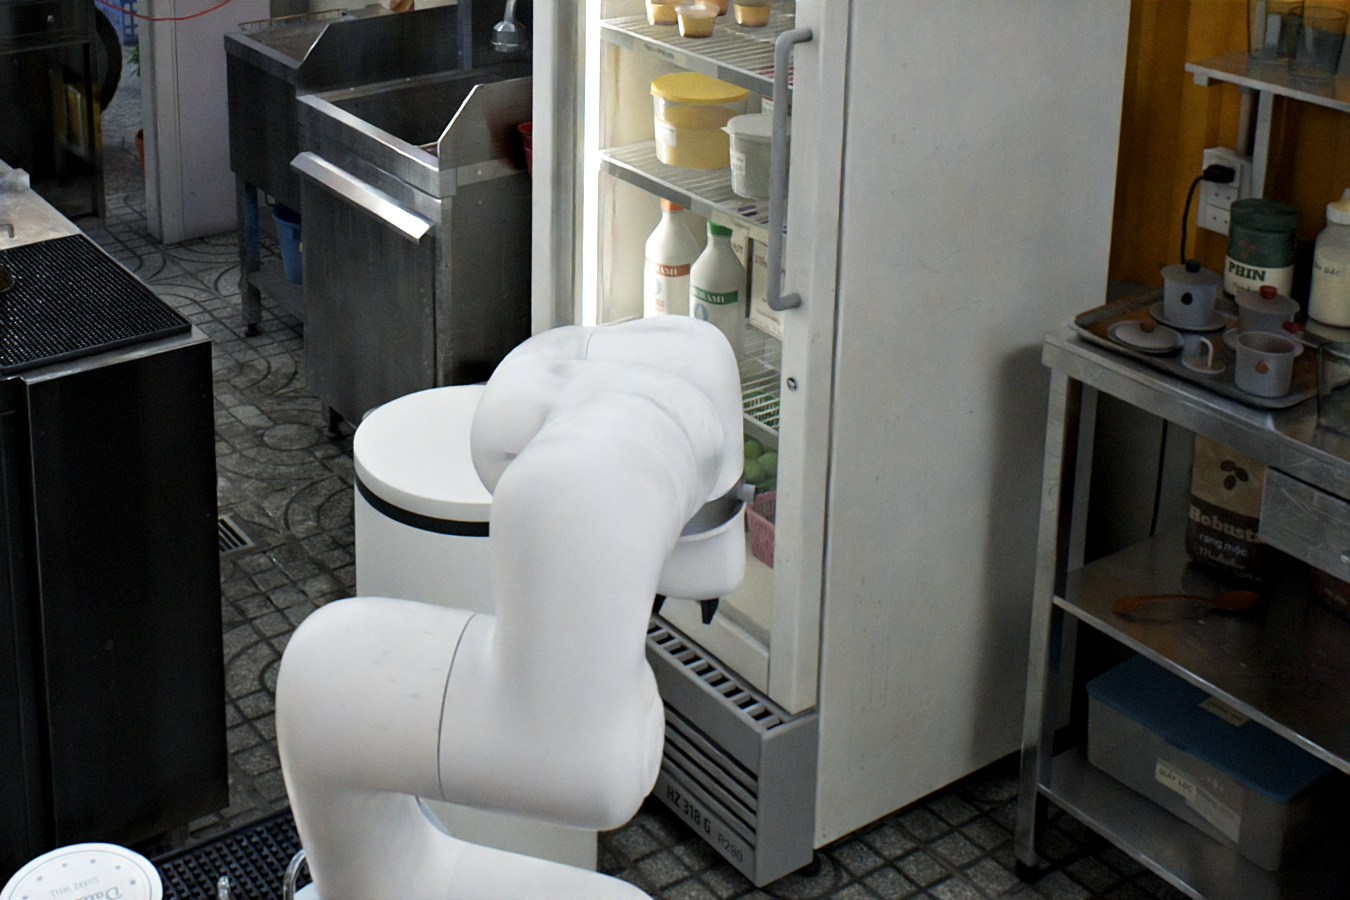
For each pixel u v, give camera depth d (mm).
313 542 3509
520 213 3419
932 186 2391
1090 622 2411
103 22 5975
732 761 2699
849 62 2272
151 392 2402
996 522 2606
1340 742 2143
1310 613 2408
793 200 2318
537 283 2874
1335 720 2184
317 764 780
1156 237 2804
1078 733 2904
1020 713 2729
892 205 2357
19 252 2737
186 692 2526
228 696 3027
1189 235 2726
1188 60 2688
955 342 2479
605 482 746
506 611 749
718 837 2556
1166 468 2817
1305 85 2325
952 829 2686
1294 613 2409
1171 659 2310
